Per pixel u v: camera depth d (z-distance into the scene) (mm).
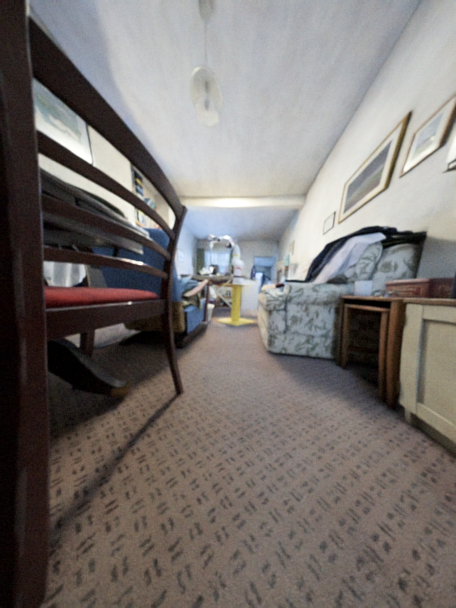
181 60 1746
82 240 546
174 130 2287
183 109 2064
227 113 2054
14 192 268
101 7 1619
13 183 267
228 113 2054
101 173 349
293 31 1590
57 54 289
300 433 558
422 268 1001
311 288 1108
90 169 335
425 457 559
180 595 313
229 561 335
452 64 1203
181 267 5120
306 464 474
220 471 442
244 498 400
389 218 1336
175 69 1799
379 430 617
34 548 315
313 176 2923
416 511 436
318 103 1979
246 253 6379
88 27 1717
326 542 365
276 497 406
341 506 412
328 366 1060
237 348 1282
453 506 465
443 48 1284
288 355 1194
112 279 1081
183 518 374
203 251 6357
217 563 333
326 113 2066
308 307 1146
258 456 479
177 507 387
